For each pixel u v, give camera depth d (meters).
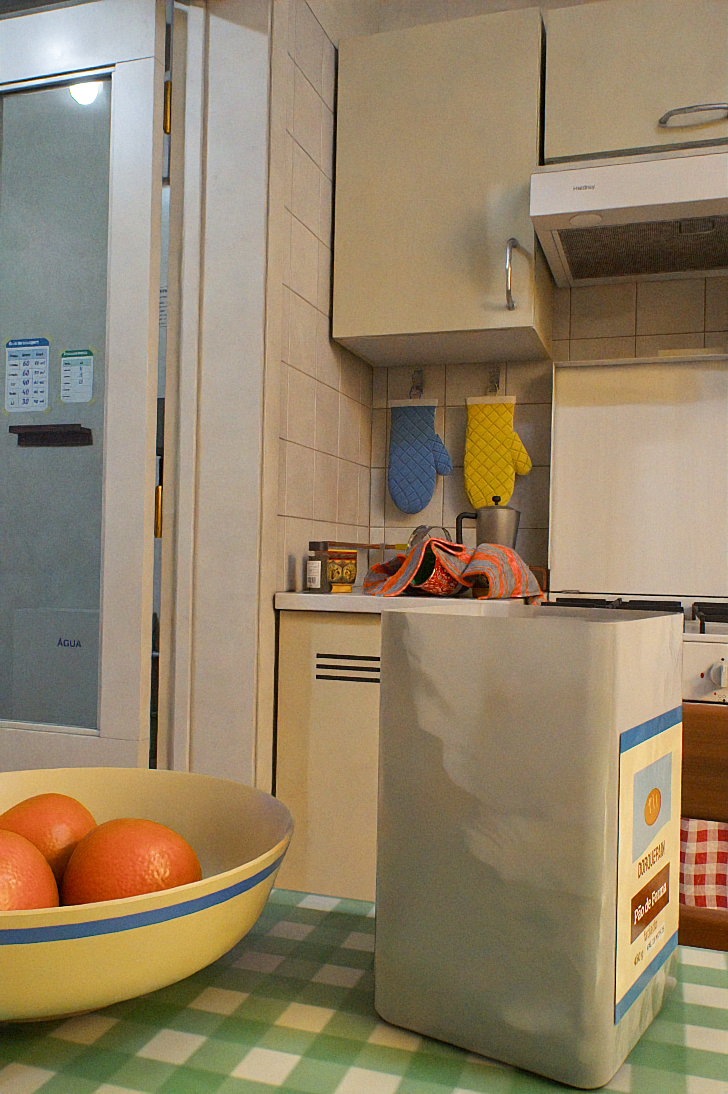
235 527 1.705
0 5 2.300
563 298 2.184
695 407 2.044
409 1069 0.389
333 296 2.012
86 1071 0.383
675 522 2.041
